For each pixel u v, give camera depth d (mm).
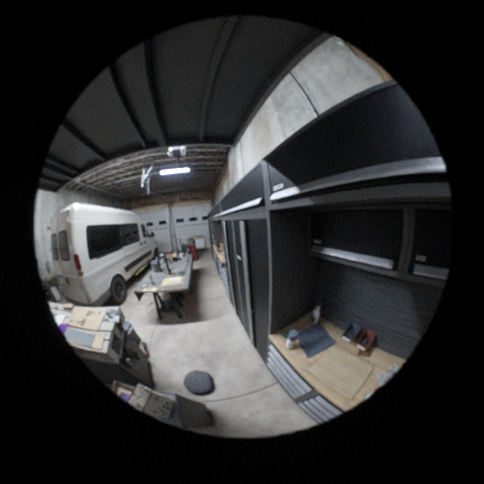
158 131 433
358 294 494
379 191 152
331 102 448
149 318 1544
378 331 215
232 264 1694
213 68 162
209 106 416
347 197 248
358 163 189
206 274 4060
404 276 147
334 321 633
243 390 467
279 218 688
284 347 572
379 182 147
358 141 163
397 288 216
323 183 298
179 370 640
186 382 445
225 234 1836
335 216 559
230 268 1840
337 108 166
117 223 2252
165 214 6988
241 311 1571
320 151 296
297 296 799
